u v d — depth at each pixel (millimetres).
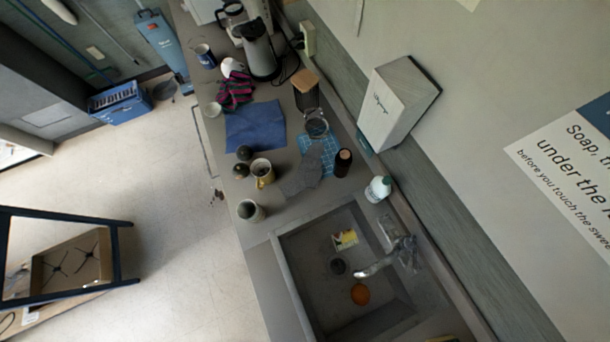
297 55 1071
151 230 1680
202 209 1725
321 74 903
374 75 405
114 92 2028
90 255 1414
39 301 966
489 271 461
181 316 1439
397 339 610
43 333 1437
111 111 1923
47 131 1895
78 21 1676
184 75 2198
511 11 242
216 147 894
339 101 842
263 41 860
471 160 384
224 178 837
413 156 550
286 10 1022
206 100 997
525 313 412
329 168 826
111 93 2023
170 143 1990
